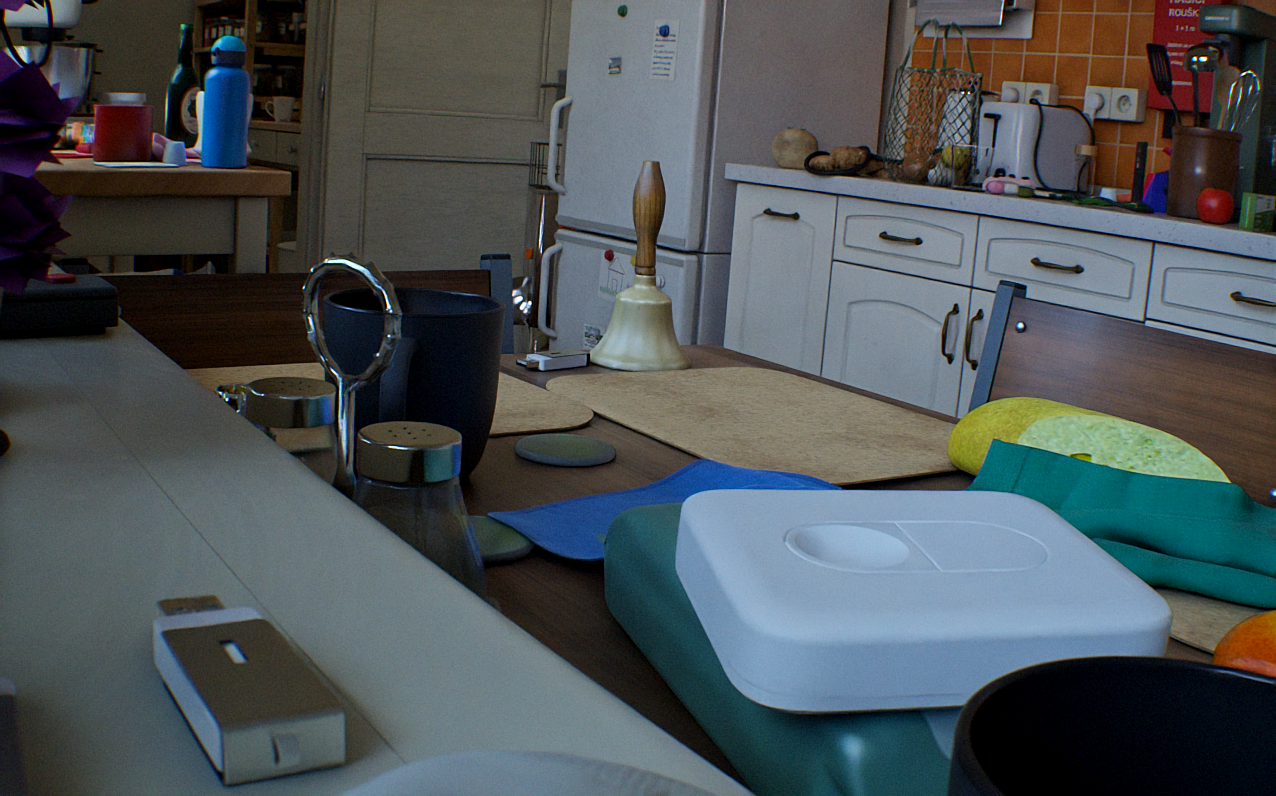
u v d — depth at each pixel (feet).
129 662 0.731
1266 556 1.760
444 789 0.468
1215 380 3.275
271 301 3.218
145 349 1.655
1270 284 6.231
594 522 1.964
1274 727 0.762
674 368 3.224
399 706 0.716
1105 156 9.185
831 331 9.055
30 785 0.576
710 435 2.553
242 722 0.605
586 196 11.022
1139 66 8.868
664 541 1.431
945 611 0.999
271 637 0.709
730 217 10.096
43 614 0.783
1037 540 1.170
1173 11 8.417
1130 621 1.010
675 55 9.858
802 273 9.278
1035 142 8.521
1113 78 9.067
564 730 0.705
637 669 1.450
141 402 1.367
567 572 1.750
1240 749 0.775
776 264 9.511
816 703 0.969
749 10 9.799
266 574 0.900
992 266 7.811
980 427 2.287
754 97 9.995
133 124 5.814
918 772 1.001
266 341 3.213
